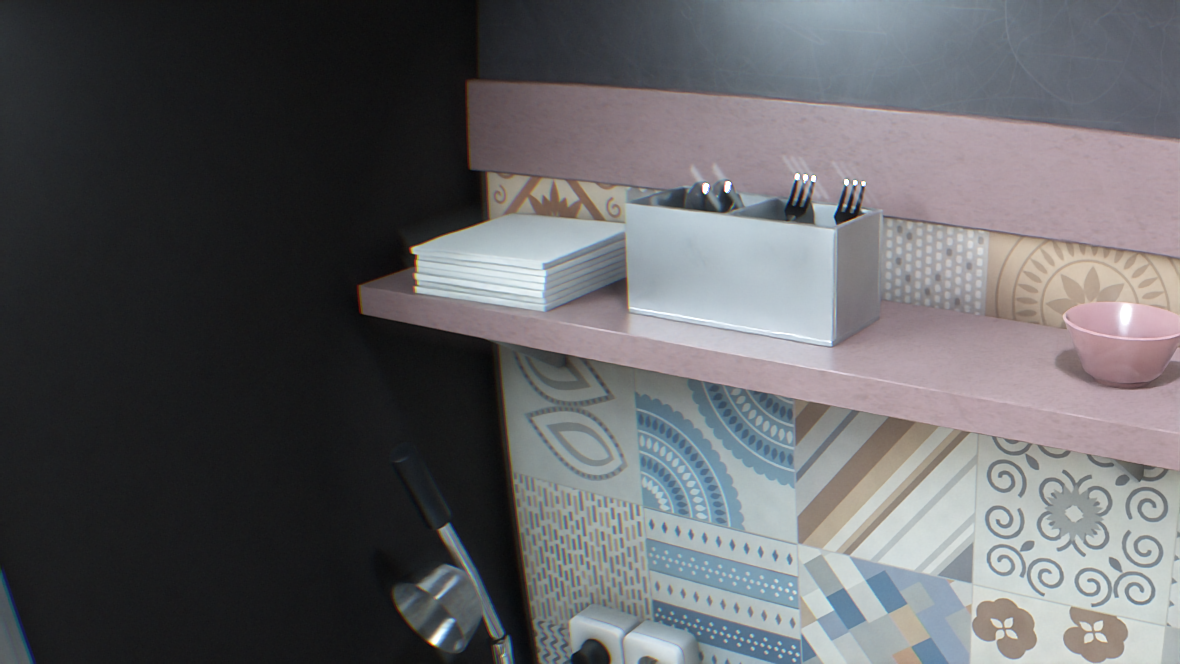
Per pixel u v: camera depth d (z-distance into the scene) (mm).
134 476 811
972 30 1011
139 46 741
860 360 944
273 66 887
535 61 1135
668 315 1000
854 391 917
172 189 807
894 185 1059
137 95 750
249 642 962
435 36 1083
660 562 1293
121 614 807
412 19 1045
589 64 1119
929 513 1174
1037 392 911
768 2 1049
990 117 1027
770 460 1204
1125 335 984
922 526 1181
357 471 1090
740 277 968
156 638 847
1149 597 1141
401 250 1104
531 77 1142
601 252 1060
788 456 1196
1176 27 966
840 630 1254
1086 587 1156
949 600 1203
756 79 1078
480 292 1006
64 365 728
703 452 1224
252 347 929
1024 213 1036
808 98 1071
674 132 1099
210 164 842
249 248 906
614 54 1108
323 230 993
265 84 883
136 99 750
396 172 1074
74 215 715
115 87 728
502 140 1156
